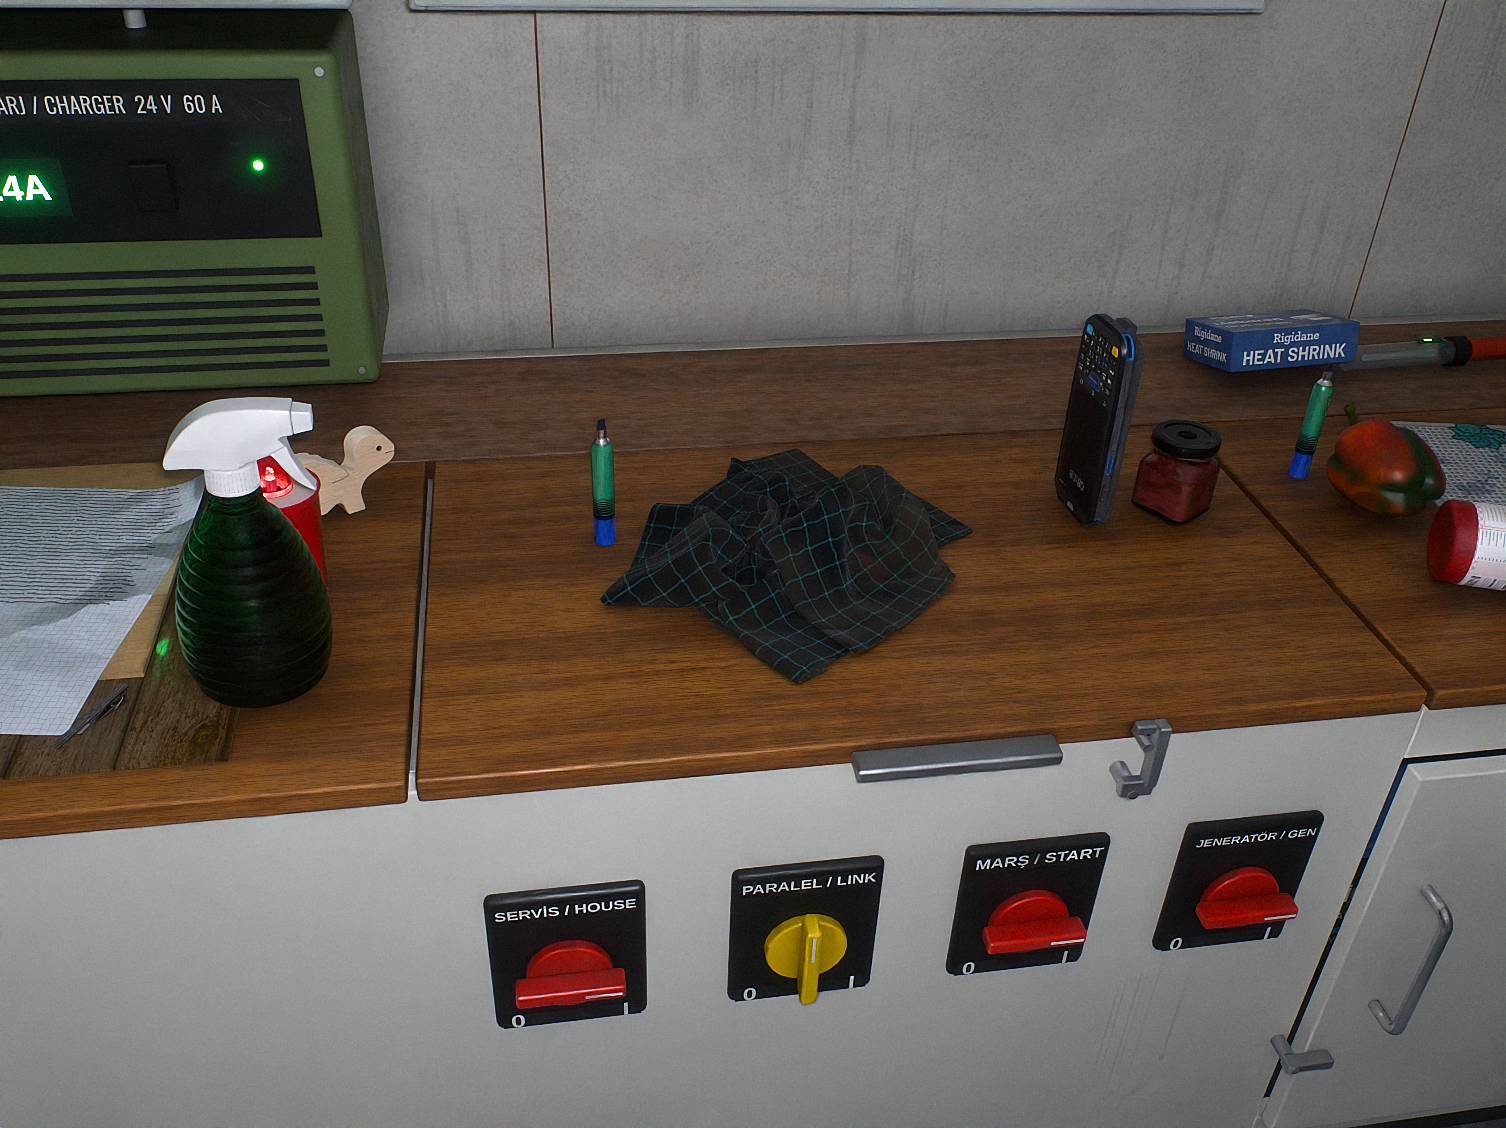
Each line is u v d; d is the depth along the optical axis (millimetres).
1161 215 1385
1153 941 1047
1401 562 1072
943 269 1377
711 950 973
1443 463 1209
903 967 1022
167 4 947
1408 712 941
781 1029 1040
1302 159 1376
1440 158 1403
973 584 1023
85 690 872
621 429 1210
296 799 812
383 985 935
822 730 874
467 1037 981
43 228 1044
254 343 1127
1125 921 1037
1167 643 968
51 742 835
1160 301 1442
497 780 831
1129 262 1409
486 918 901
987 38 1252
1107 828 972
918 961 1021
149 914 860
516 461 1155
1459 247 1468
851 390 1294
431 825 859
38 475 1096
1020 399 1292
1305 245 1434
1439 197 1429
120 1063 934
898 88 1264
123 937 867
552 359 1327
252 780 816
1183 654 958
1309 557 1077
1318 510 1136
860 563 1017
